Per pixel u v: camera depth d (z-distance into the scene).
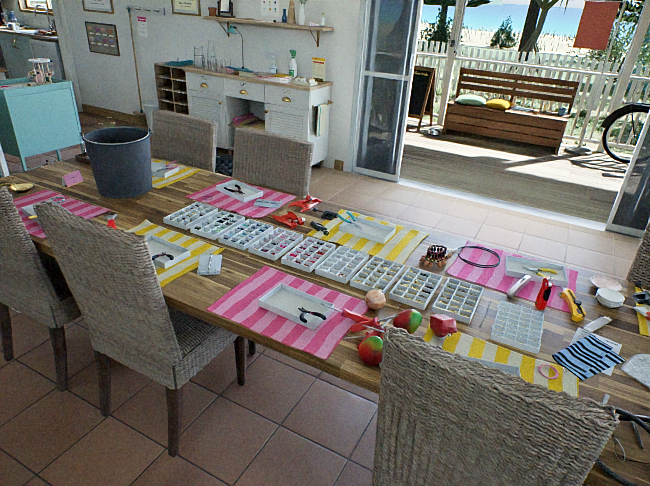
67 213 1.487
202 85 4.794
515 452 0.990
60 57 6.514
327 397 2.175
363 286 1.624
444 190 4.589
